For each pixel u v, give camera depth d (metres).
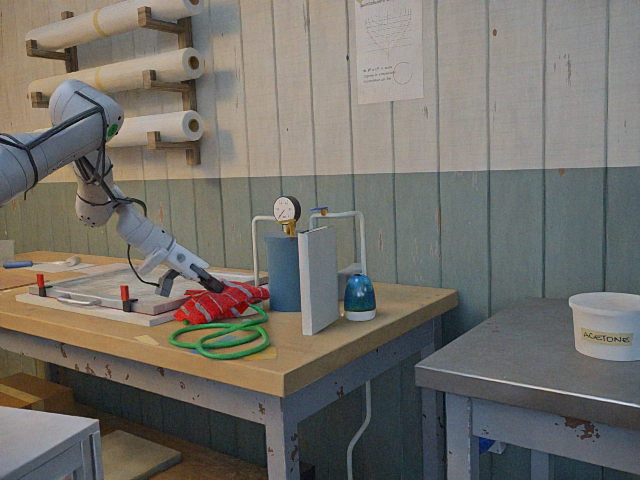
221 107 2.093
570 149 1.443
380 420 1.865
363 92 1.755
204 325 1.357
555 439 0.984
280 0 1.888
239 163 2.076
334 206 1.866
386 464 1.872
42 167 0.929
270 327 1.348
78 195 1.257
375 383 1.859
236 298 1.434
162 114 2.068
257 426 2.185
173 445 2.340
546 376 0.982
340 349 1.192
